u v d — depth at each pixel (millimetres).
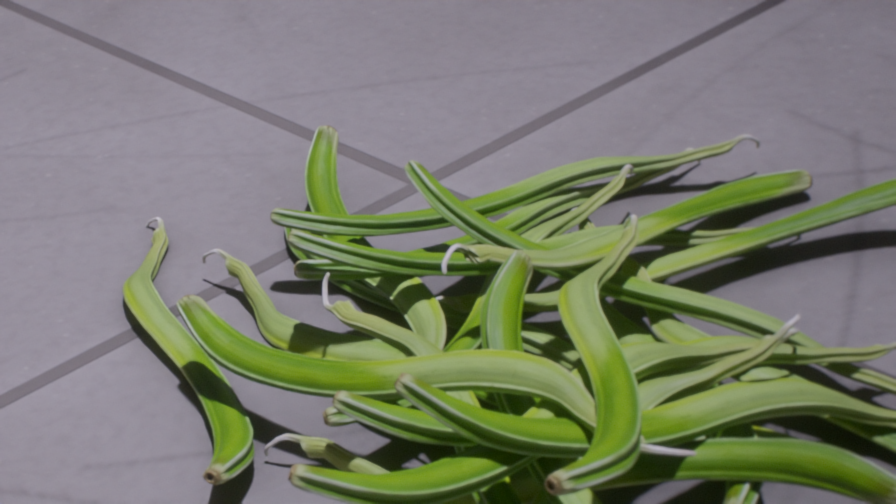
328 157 497
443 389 382
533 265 413
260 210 506
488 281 442
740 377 404
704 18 581
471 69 568
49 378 447
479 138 529
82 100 576
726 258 450
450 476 345
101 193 524
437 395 348
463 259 432
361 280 459
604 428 342
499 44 581
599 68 559
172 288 476
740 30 571
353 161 525
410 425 369
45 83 589
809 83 537
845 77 538
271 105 560
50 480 412
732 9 585
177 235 499
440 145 528
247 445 400
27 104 578
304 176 520
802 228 453
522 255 401
